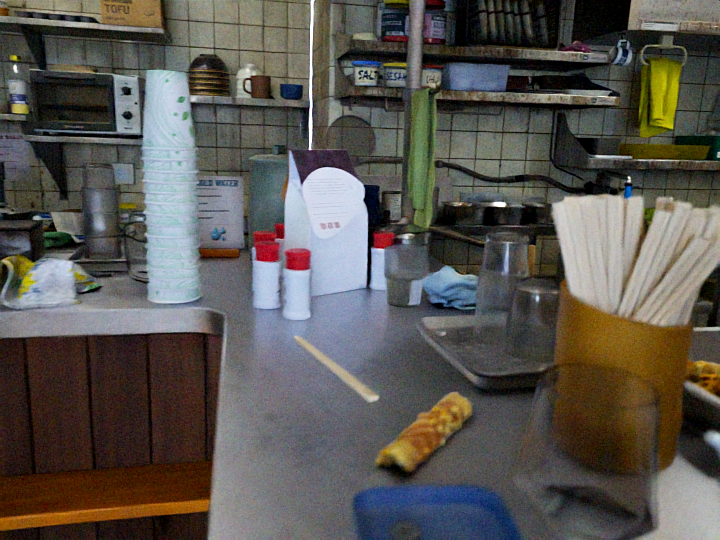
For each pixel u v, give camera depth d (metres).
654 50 2.367
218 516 0.431
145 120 0.901
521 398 0.642
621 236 0.513
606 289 0.516
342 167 1.052
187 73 2.611
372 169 2.258
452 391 0.653
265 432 0.552
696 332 0.764
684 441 0.564
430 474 0.493
